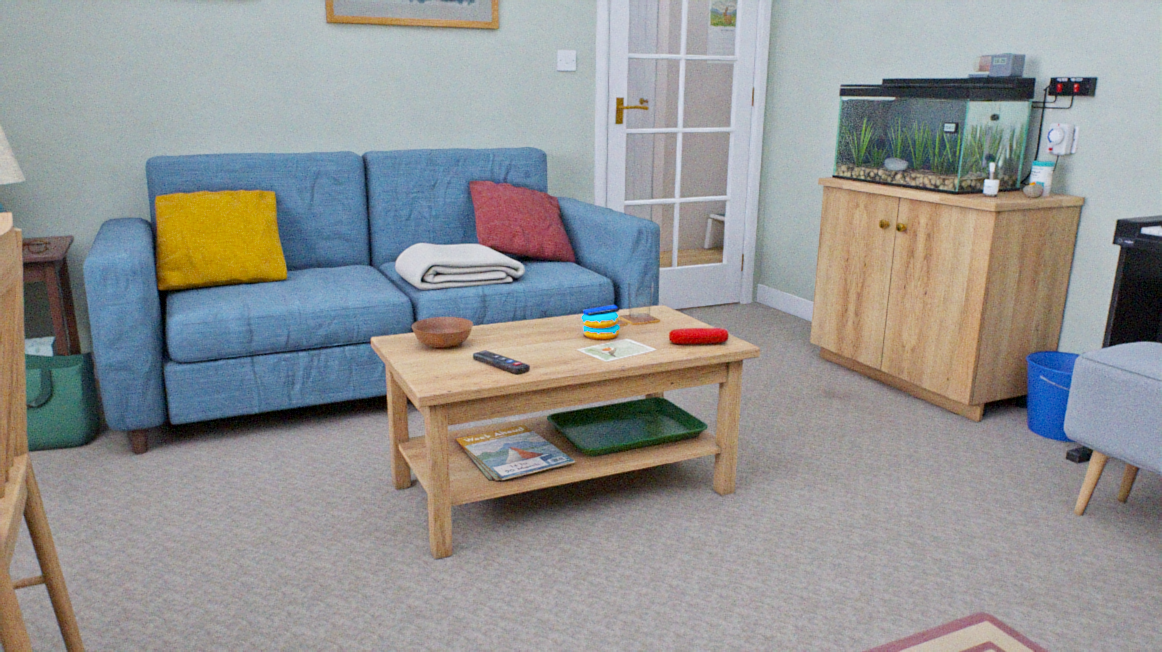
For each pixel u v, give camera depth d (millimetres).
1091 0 2739
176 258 2820
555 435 2397
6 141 2771
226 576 1948
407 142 3533
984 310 2759
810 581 1946
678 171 4119
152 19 3046
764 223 4399
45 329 3149
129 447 2637
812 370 3409
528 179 3551
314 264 3271
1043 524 2210
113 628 1759
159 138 3149
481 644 1717
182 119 3165
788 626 1782
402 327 2788
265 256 2932
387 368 2287
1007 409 3007
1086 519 2238
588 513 2249
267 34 3213
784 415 2936
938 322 2917
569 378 2016
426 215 3406
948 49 3256
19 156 2982
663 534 2146
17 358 1420
